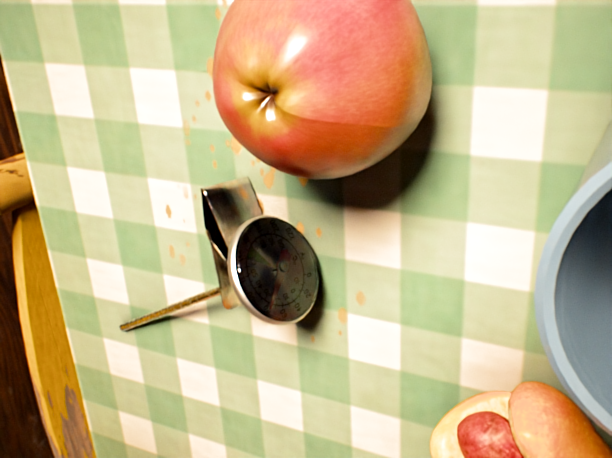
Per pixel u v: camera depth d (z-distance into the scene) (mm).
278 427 342
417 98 202
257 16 187
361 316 291
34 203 423
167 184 312
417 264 268
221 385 349
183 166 303
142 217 327
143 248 335
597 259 187
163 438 389
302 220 285
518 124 229
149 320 341
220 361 342
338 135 192
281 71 182
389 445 313
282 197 285
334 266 287
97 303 368
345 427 321
